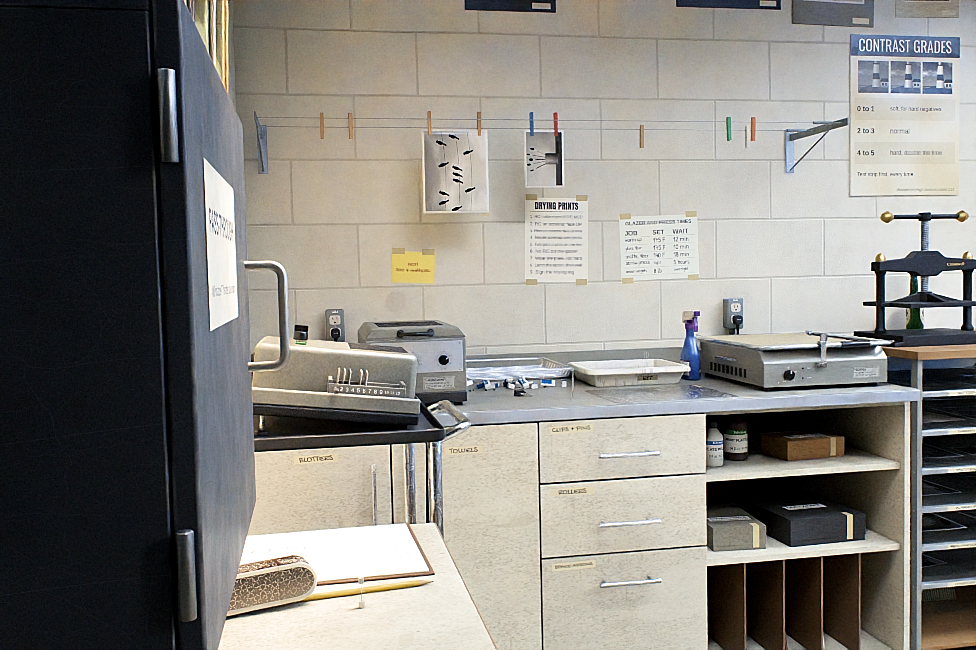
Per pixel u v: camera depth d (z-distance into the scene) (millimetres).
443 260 3012
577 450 2457
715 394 2609
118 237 507
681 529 2524
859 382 2689
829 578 2866
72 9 497
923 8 3285
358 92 2933
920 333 2949
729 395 2582
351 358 1546
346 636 922
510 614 2445
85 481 510
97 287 506
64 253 502
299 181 2913
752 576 2852
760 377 2652
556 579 2464
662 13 3108
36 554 507
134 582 518
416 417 1484
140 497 516
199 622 525
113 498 513
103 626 516
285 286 918
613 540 2489
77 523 510
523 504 2436
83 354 506
